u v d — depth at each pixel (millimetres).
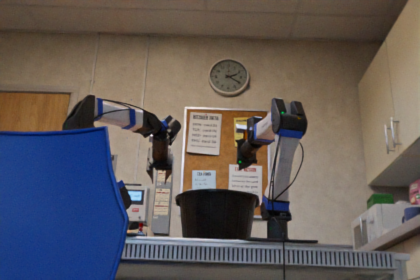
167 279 2018
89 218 658
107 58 3384
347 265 1281
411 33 2402
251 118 1767
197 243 1338
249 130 1719
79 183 685
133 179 3055
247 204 1786
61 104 3252
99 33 3436
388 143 2670
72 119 1418
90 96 1461
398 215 2463
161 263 1313
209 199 1749
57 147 723
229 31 3383
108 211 657
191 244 1294
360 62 3375
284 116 1419
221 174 3049
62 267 629
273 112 1468
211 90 3291
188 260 1278
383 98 2773
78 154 710
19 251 645
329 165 3092
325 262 1287
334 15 3169
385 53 2764
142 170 3077
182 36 3452
